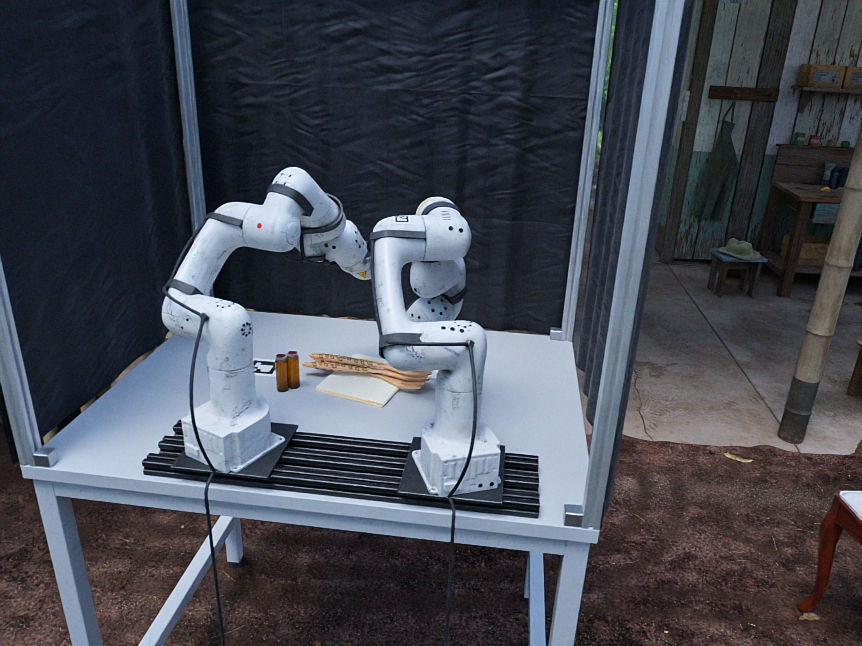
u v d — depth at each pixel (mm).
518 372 1680
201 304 1174
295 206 1246
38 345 1312
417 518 1189
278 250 1247
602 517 1145
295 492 1217
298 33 1682
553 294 1852
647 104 886
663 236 5622
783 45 4928
